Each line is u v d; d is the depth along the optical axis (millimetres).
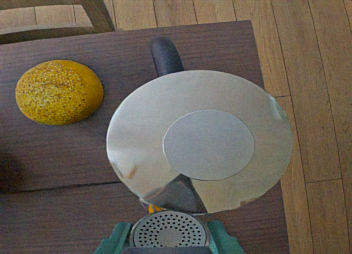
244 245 281
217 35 285
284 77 1046
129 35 283
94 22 496
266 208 282
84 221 278
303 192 1037
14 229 276
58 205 277
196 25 284
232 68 284
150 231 190
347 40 1055
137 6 1039
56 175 278
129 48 282
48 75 245
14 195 276
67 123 264
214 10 1046
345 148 1046
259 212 282
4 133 277
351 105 1050
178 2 1044
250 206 282
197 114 102
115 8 1037
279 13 1051
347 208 1041
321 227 1036
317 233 1035
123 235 186
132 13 1038
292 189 1037
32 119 259
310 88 1047
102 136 280
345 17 1057
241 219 281
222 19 1045
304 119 1044
